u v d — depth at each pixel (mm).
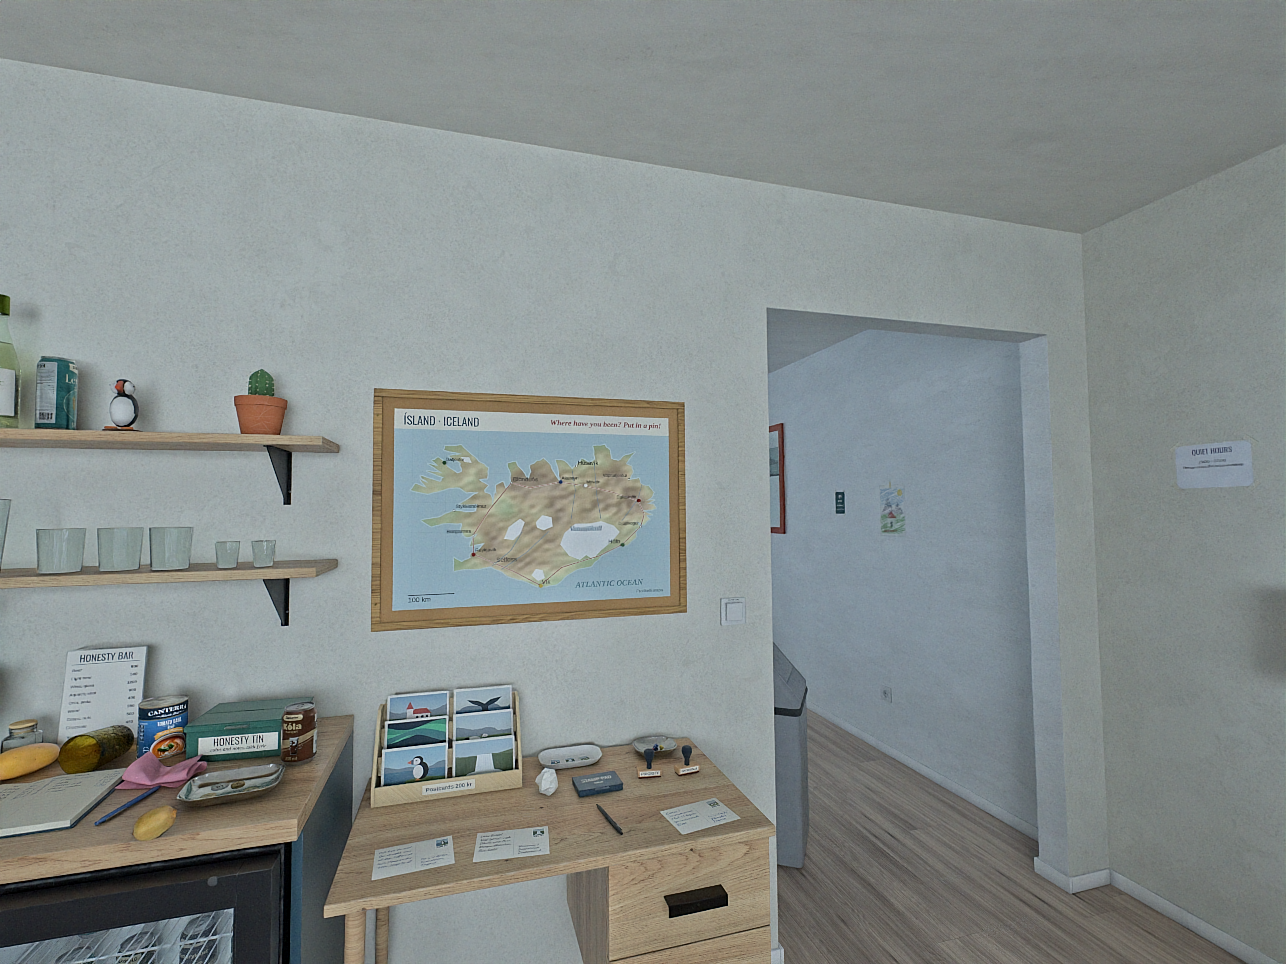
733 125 1669
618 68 1449
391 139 1639
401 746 1468
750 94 1544
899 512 3333
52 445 1334
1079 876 2188
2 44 1359
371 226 1614
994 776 2730
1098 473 2289
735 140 1737
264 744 1268
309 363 1555
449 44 1370
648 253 1836
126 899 908
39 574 1221
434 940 1574
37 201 1407
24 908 873
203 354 1488
